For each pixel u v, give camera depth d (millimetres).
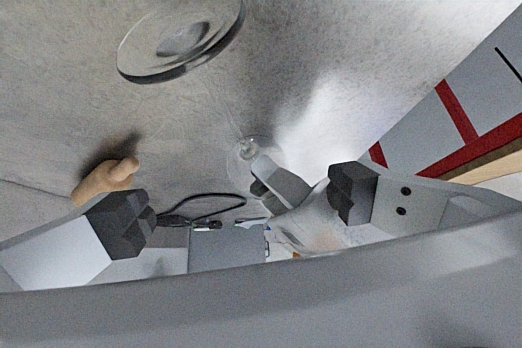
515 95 716
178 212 563
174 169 266
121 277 498
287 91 146
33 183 268
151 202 428
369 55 120
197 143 206
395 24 101
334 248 97
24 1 74
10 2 73
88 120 153
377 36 108
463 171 296
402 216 51
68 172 243
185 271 939
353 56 120
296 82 138
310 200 96
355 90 150
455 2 90
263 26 99
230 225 1052
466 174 298
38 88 117
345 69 130
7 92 116
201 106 153
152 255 663
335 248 96
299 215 105
